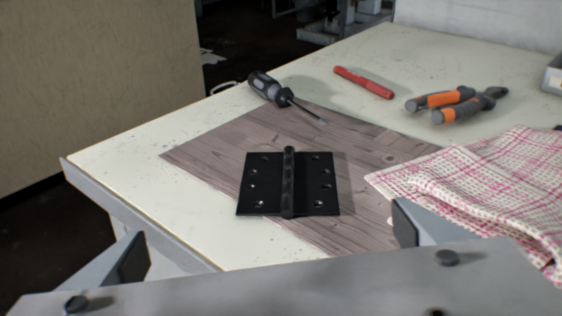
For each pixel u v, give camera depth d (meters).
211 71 3.227
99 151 0.555
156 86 2.105
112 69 1.910
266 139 0.567
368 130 0.581
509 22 0.844
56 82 1.751
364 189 0.473
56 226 1.809
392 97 0.662
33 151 1.775
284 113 0.628
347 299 0.104
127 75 1.973
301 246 0.406
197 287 0.117
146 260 0.195
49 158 1.835
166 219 0.442
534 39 0.826
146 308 0.110
